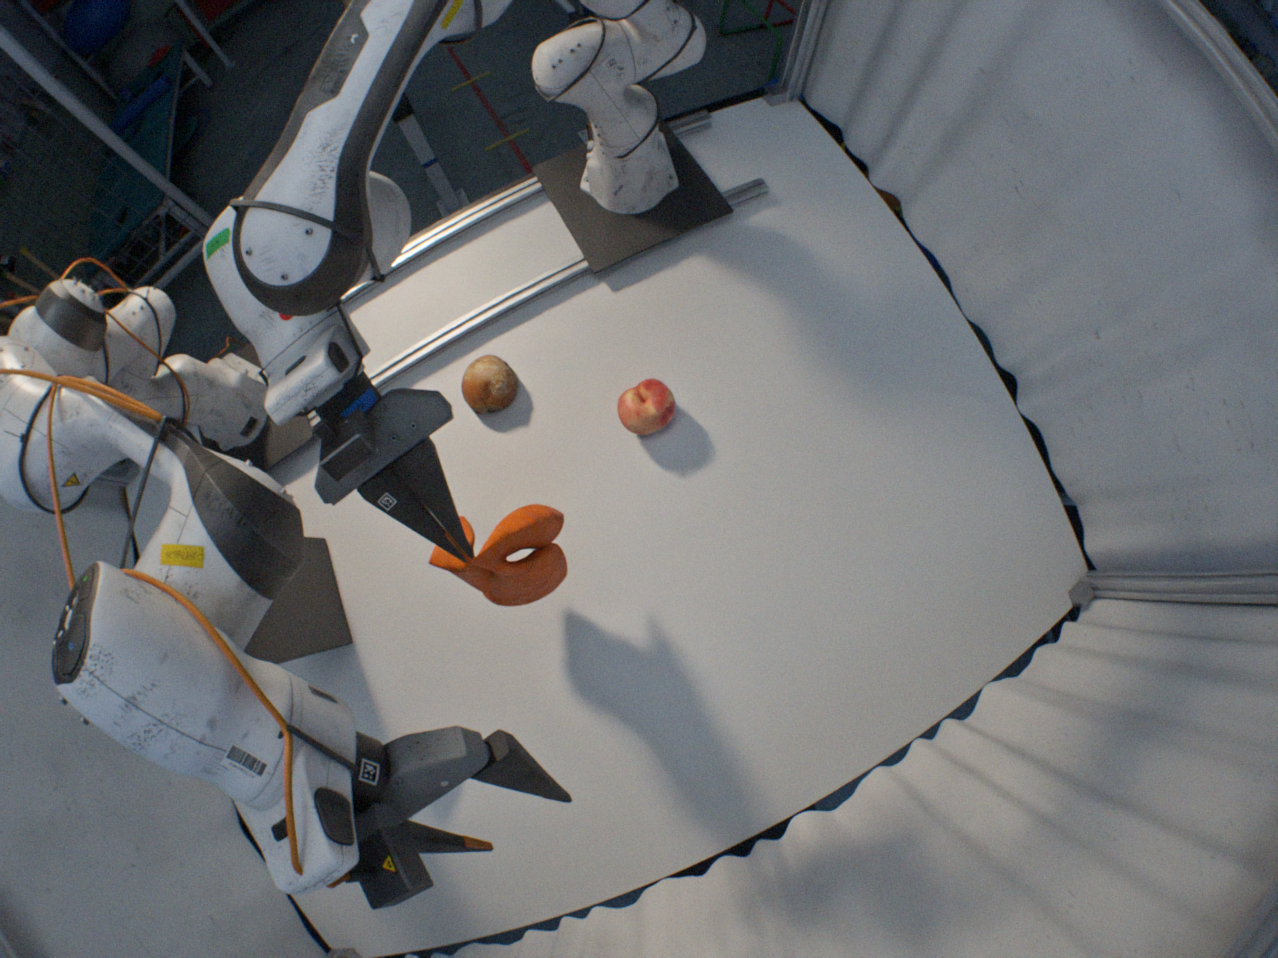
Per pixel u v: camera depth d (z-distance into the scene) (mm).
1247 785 238
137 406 239
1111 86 390
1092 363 688
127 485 893
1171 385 548
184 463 253
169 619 180
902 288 951
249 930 599
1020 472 900
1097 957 227
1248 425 415
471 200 1861
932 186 839
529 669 853
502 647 858
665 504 892
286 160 231
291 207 235
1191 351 480
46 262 1243
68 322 282
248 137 1970
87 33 1035
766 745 834
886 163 908
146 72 1553
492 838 806
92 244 1357
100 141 1657
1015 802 528
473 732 317
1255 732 287
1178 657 525
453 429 911
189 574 229
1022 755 610
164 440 254
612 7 478
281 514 279
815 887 614
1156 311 526
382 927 763
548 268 954
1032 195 642
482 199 982
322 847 185
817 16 765
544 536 676
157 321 547
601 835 809
